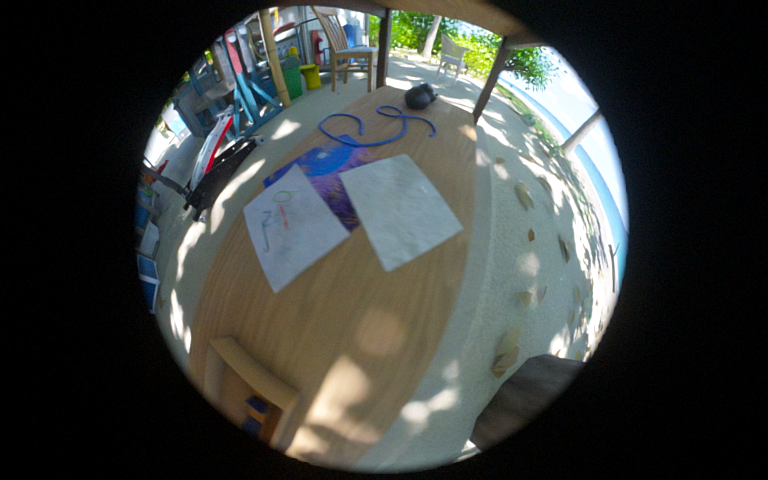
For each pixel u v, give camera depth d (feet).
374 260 1.002
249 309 0.763
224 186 2.069
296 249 0.982
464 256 1.042
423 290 0.934
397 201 1.197
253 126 2.727
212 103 1.495
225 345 0.496
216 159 1.982
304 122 2.914
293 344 0.716
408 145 1.516
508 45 0.639
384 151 1.445
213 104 1.542
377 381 0.656
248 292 0.816
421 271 0.986
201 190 1.474
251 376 0.427
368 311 0.863
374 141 1.511
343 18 4.407
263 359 0.616
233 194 1.994
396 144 1.508
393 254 1.024
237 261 0.898
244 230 1.013
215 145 1.565
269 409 0.369
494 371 1.078
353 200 1.177
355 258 1.000
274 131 2.799
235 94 1.691
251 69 1.469
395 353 0.752
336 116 1.754
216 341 0.454
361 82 4.445
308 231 1.050
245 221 1.048
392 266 0.990
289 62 2.457
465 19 0.664
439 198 1.239
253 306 0.780
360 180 1.264
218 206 1.873
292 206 1.124
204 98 1.185
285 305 0.824
